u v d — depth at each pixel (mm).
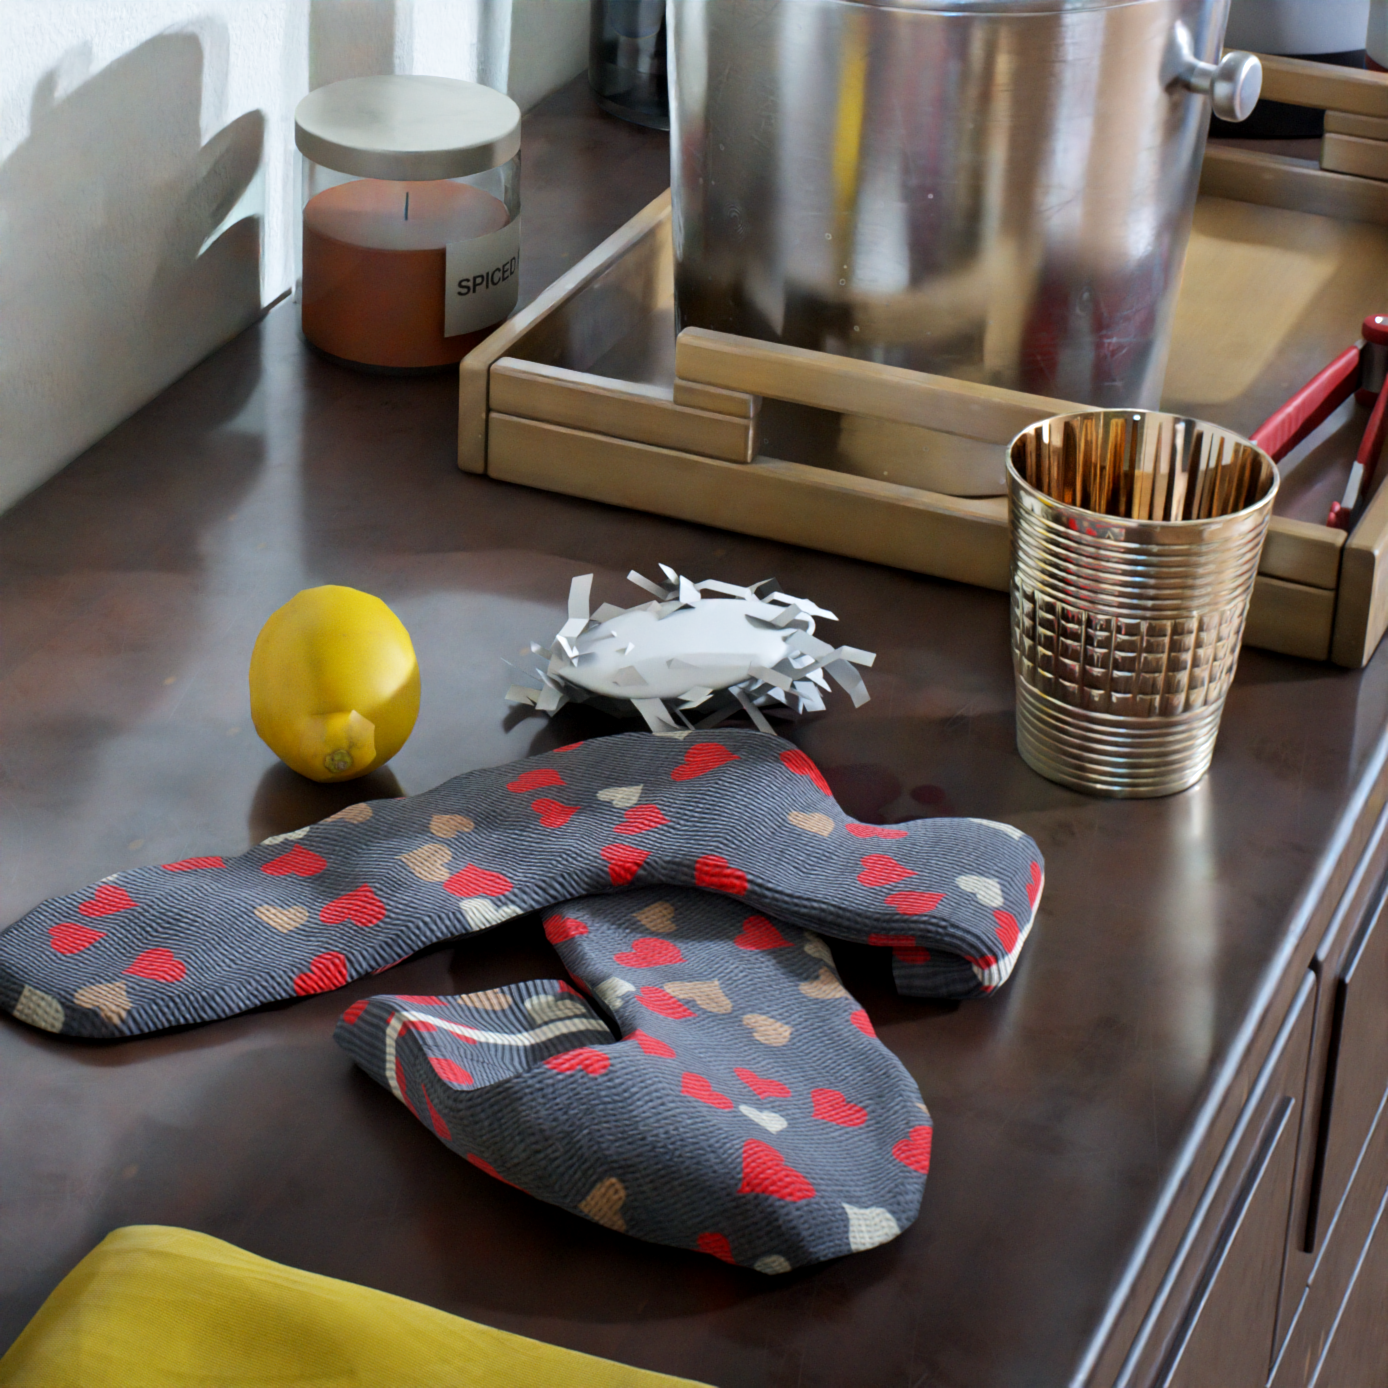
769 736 1055
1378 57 1492
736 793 1030
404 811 1040
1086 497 1110
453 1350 844
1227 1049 968
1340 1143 1161
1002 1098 946
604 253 1339
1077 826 1067
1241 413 1305
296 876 1019
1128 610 1051
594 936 992
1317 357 1350
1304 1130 1106
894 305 1210
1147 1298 900
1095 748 1075
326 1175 912
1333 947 1093
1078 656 1063
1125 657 1057
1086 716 1071
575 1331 860
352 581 1197
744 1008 961
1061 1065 959
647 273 1368
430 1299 870
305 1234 891
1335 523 1166
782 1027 956
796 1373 848
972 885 999
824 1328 862
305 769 1066
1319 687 1143
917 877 1002
